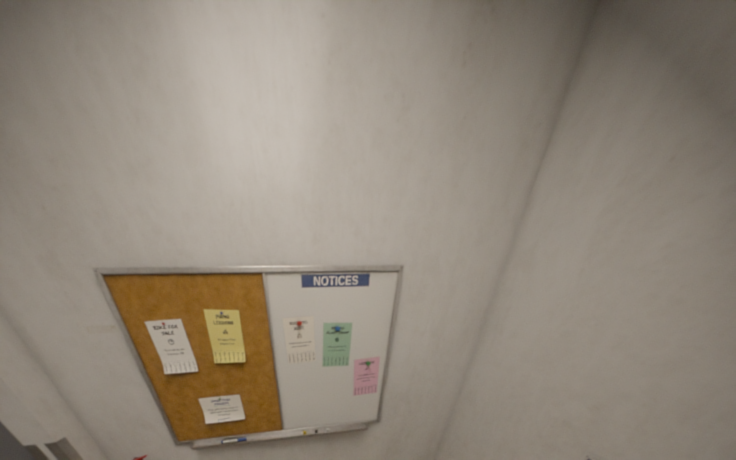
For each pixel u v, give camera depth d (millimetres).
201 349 899
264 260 791
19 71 523
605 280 663
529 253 846
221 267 765
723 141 474
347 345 992
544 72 667
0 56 510
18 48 508
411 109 660
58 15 496
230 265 782
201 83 575
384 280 880
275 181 692
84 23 506
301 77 596
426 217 806
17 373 769
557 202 749
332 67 596
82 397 931
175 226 707
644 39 552
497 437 1062
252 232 746
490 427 1092
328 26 562
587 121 661
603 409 698
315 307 889
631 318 623
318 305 887
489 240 880
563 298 763
